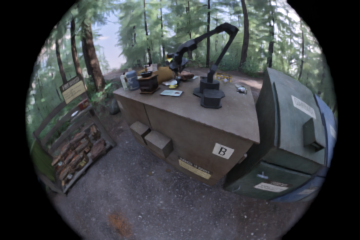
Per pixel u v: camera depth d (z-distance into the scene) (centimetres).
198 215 60.6
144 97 57.9
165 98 54.0
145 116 61.8
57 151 90.3
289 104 29.3
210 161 49.0
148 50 1100.6
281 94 33.9
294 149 19.3
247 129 30.5
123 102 74.2
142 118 66.8
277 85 37.5
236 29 27.4
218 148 39.1
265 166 32.0
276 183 30.7
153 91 61.3
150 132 63.5
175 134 52.5
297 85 32.7
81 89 67.1
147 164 113.9
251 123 32.9
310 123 14.1
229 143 33.9
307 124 16.5
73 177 60.1
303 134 18.8
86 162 89.7
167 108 44.9
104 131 113.3
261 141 42.4
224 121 35.1
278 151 26.2
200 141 43.5
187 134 46.1
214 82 50.1
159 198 78.1
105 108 258.4
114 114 218.2
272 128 33.2
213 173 56.1
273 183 32.5
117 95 75.3
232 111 40.3
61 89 40.4
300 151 16.7
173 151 68.9
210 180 66.7
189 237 38.9
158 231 44.5
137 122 73.1
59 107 67.7
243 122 33.8
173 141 58.9
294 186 19.0
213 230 42.8
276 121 31.2
